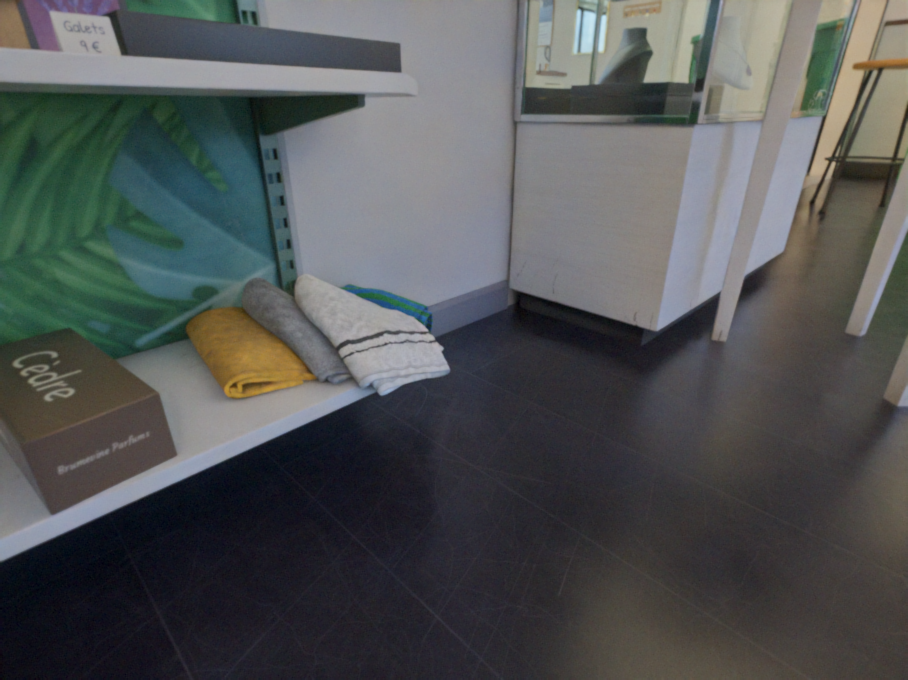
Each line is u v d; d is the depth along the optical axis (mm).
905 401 809
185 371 607
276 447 714
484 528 576
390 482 647
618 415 787
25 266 559
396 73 488
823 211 2264
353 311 614
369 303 700
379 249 896
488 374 909
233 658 442
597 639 457
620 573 521
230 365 556
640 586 507
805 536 567
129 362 628
